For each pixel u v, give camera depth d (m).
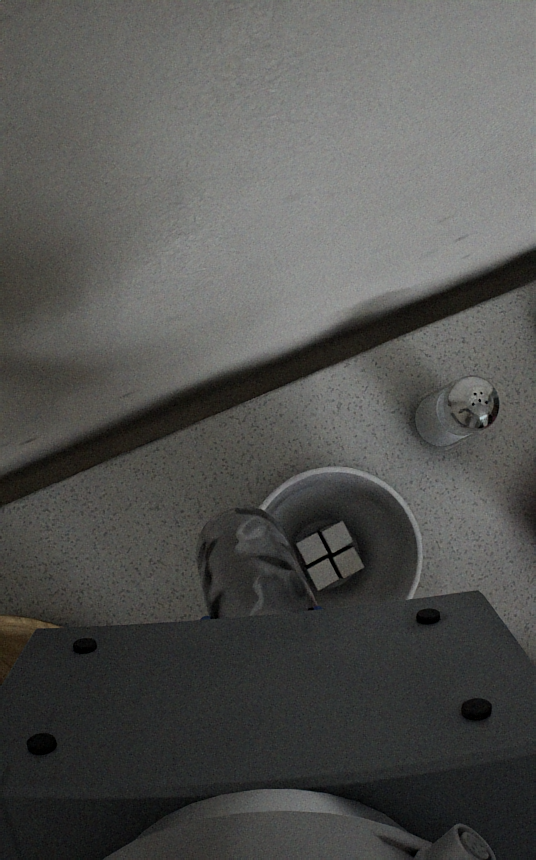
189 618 0.496
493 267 0.538
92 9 0.117
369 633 0.179
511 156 0.295
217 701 0.153
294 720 0.143
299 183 0.240
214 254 0.273
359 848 0.097
